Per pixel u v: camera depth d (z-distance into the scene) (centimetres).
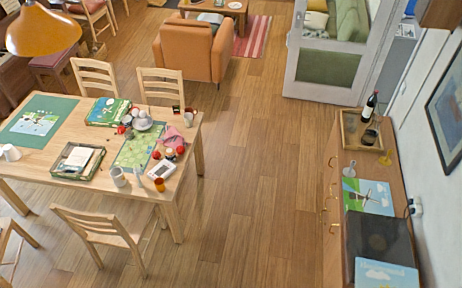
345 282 182.6
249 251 275.7
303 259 271.3
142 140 257.6
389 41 333.1
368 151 246.5
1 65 333.4
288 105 399.8
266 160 341.8
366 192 221.7
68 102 287.7
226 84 427.0
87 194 313.0
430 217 186.4
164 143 251.4
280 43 494.1
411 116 232.5
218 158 343.4
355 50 344.2
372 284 169.4
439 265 170.4
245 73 443.2
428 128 203.9
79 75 310.3
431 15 177.8
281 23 534.9
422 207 197.3
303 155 346.5
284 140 360.9
